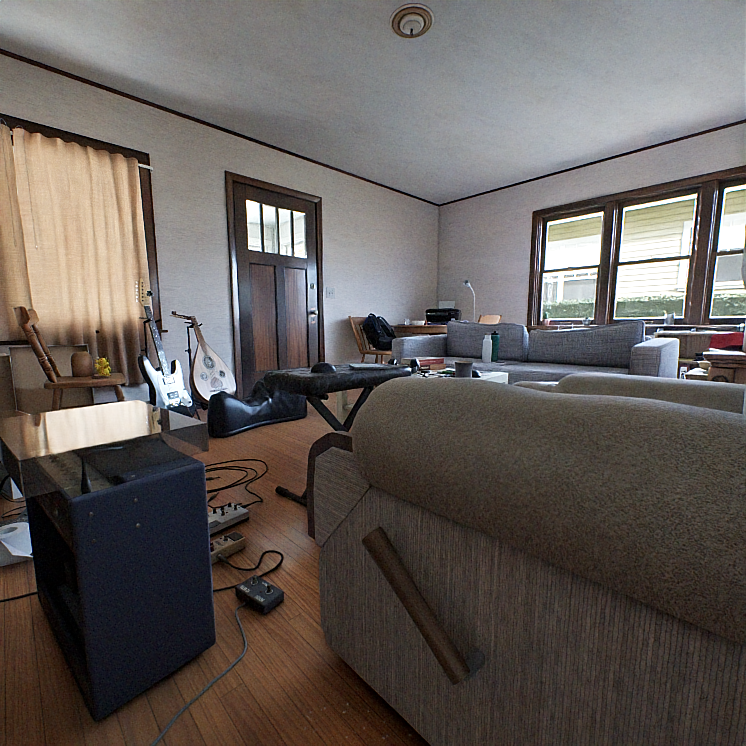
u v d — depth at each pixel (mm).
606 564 380
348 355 4610
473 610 540
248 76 2662
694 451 358
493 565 510
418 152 3842
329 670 821
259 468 1986
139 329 3012
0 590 1074
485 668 534
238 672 817
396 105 3019
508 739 517
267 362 3897
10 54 2422
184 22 2187
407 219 5100
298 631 926
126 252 2847
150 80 2701
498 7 2091
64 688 783
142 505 727
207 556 837
